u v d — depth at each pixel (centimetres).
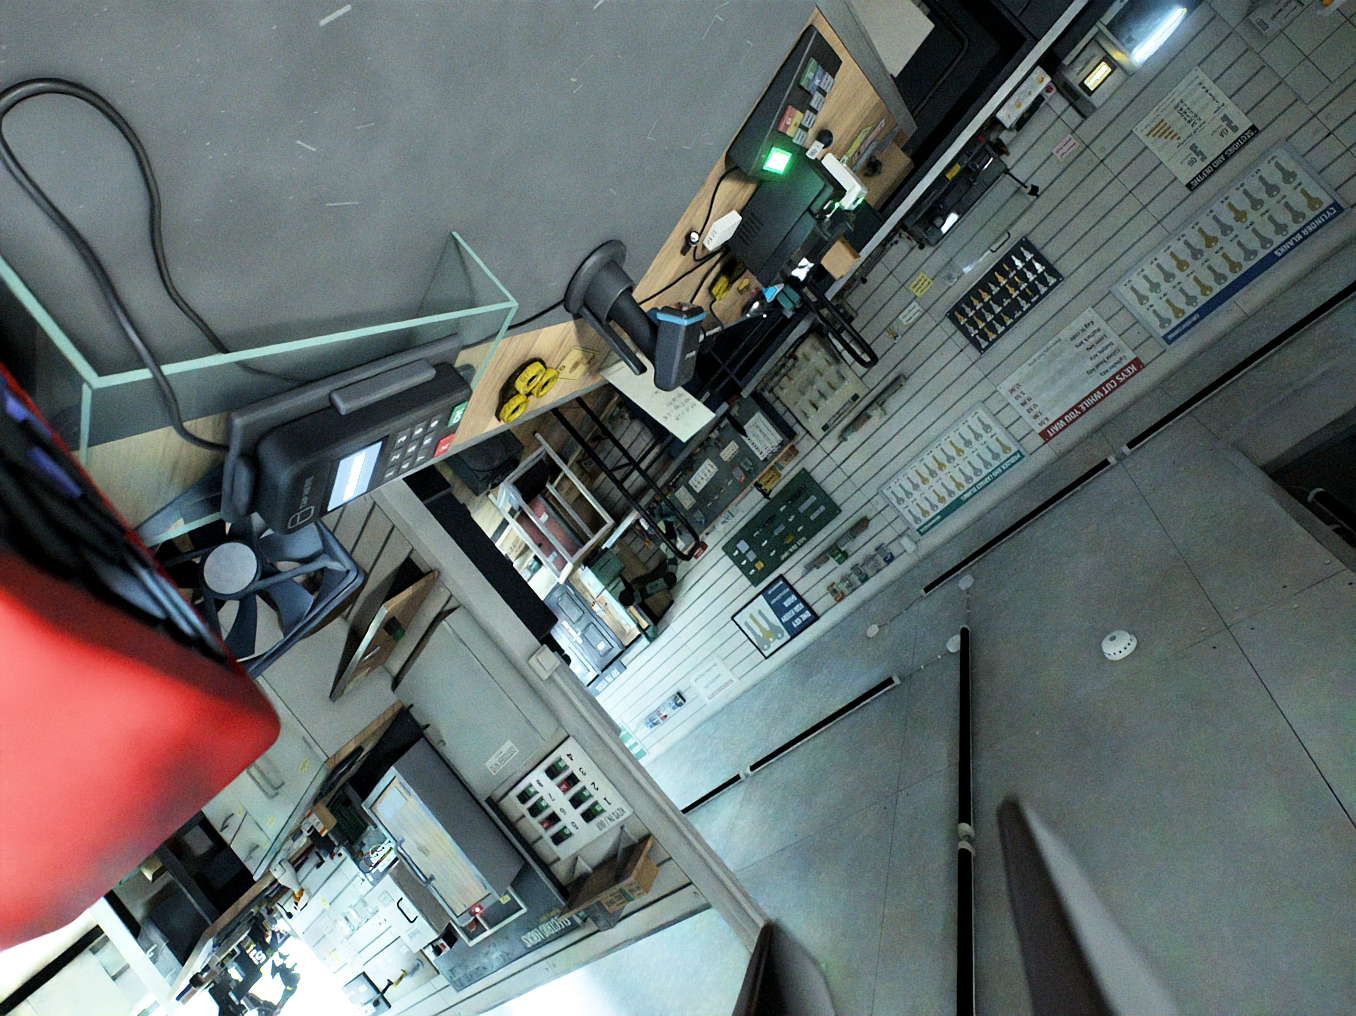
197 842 383.9
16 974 387.8
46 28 23.3
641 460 284.3
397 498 208.1
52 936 389.1
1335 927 109.8
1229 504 212.8
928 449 384.6
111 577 11.2
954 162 292.4
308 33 30.9
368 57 34.3
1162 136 292.5
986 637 275.0
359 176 39.7
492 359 75.6
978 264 342.2
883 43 197.2
